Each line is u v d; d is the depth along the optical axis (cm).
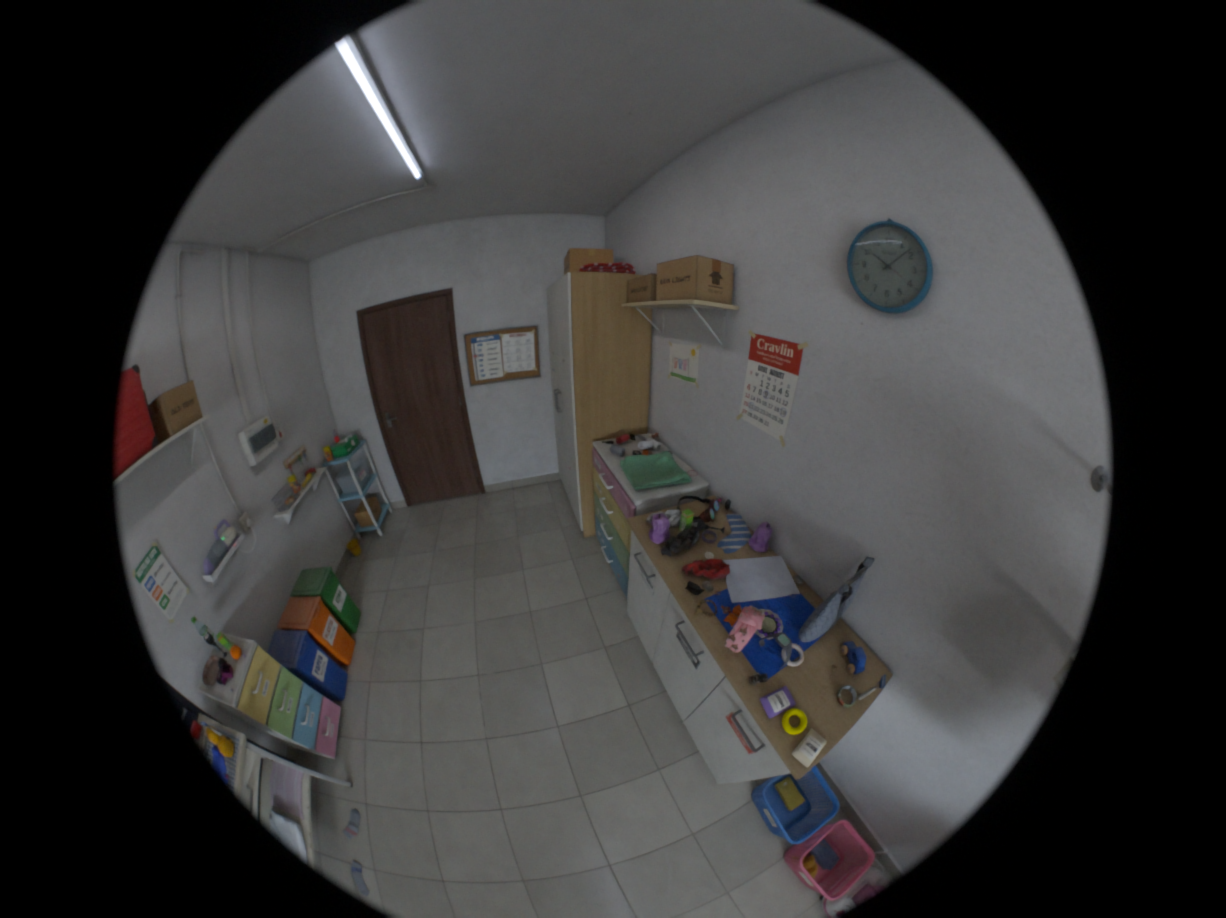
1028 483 17.6
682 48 24.6
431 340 211.0
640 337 178.3
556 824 60.9
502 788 73.8
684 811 66.2
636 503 137.6
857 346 61.7
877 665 54.3
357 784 46.8
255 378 88.7
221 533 53.1
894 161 23.0
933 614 41.4
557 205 176.6
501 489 303.0
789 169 55.0
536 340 246.5
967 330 28.2
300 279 117.1
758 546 108.6
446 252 179.2
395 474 248.3
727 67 29.4
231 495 66.6
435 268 182.4
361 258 147.3
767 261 83.1
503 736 99.5
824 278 64.4
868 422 63.9
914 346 44.3
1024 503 18.6
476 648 145.1
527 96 48.7
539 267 215.7
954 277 26.2
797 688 57.1
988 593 25.5
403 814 44.3
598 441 196.4
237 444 75.0
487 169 102.5
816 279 67.3
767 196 69.4
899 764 31.1
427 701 107.1
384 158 58.0
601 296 157.3
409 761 72.4
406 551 211.1
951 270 26.2
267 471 103.2
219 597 41.9
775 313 88.4
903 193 27.1
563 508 276.8
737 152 69.3
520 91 44.9
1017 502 20.6
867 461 66.1
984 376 26.9
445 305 201.9
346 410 201.1
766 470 110.7
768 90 35.0
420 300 190.6
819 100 26.8
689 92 47.2
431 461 260.4
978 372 28.3
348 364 184.9
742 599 89.3
